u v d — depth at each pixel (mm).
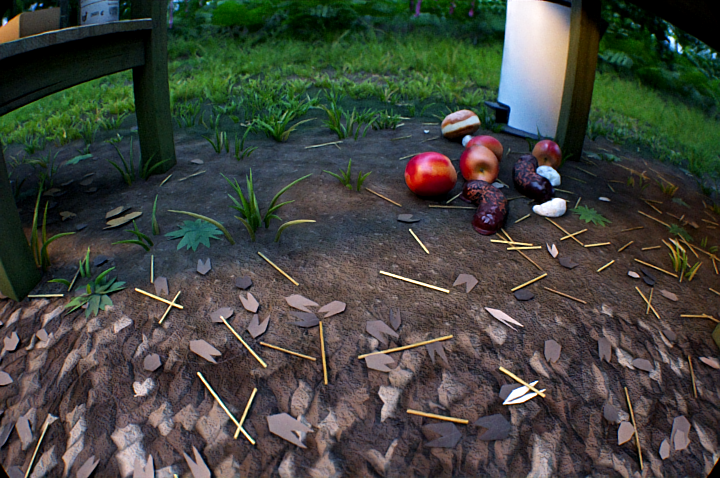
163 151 582
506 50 888
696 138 1984
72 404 200
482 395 245
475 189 512
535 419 223
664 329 291
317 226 447
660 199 631
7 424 158
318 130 825
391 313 320
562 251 421
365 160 656
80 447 171
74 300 297
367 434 218
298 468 194
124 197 510
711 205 661
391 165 640
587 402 230
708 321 292
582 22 606
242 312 313
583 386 244
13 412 171
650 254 425
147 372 243
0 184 241
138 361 251
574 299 338
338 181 569
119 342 264
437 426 223
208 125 884
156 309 305
